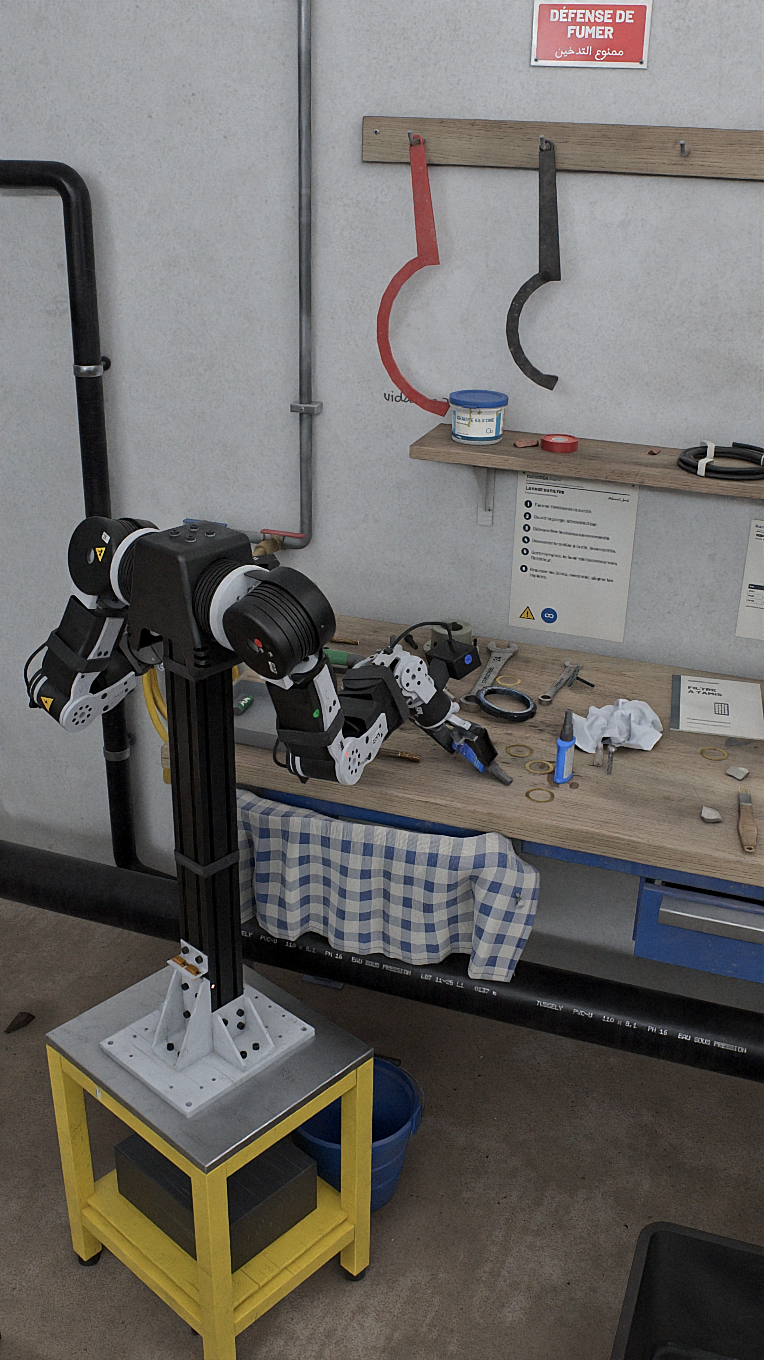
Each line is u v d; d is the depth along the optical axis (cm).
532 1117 237.2
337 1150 204.7
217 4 207.0
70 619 167.0
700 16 184.3
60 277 236.6
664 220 197.5
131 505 251.2
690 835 173.2
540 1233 212.6
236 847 172.2
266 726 199.5
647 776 187.9
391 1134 225.0
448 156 202.6
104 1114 235.6
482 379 217.5
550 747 195.6
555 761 191.6
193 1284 184.5
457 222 208.3
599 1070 249.0
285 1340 193.0
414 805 181.8
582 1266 206.6
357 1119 187.4
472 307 213.1
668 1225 187.2
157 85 215.8
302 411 227.1
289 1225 193.5
